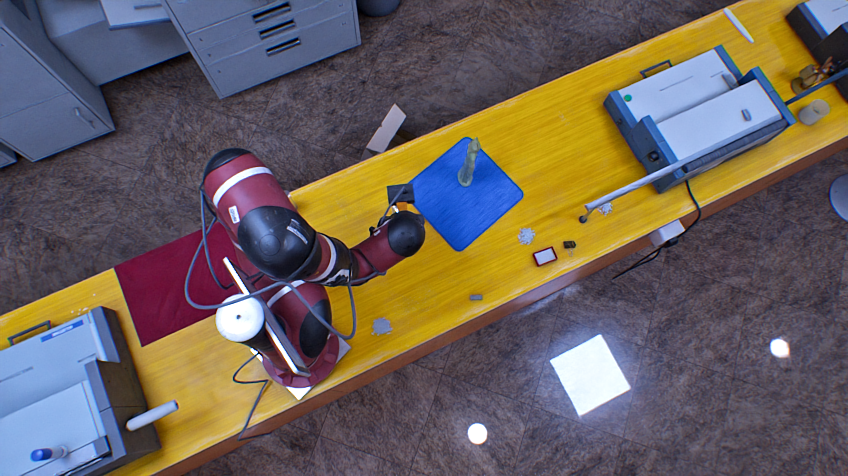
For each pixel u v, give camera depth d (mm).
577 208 1742
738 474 2403
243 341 994
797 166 2312
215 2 2160
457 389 2453
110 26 2122
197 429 1525
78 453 1309
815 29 1871
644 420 2448
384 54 2889
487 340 2515
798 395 2503
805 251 2689
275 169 2695
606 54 2941
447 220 1712
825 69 1774
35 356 1481
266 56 2576
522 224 1721
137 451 1363
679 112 1768
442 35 2933
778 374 2525
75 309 1599
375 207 1717
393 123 2459
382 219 1372
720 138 1670
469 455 2382
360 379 1957
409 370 2467
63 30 2290
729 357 2537
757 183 2135
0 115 2245
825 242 2706
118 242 2569
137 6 2178
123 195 2631
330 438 2378
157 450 1507
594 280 2609
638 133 1721
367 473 2347
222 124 2748
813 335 2580
